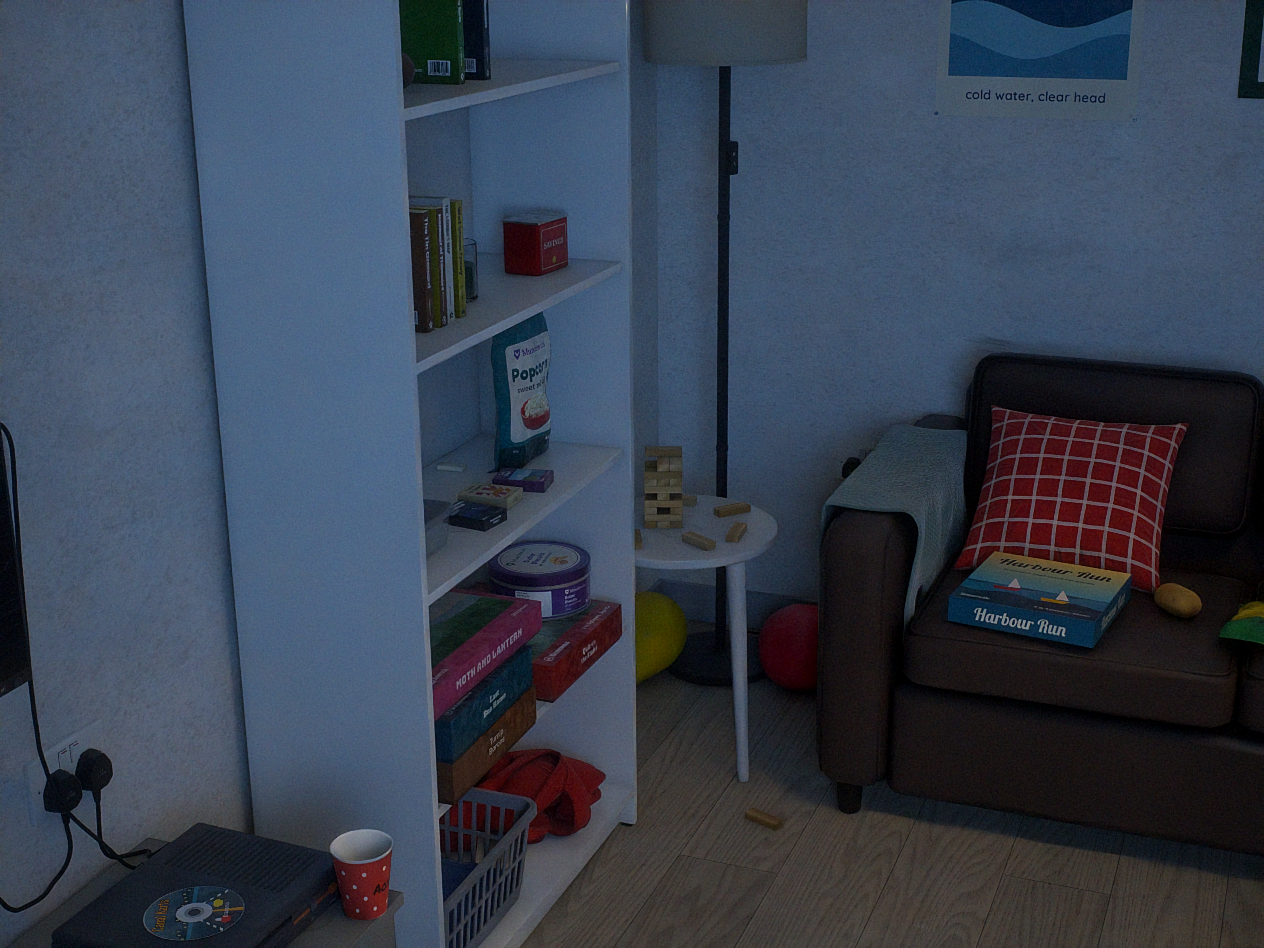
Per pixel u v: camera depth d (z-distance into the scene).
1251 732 3.048
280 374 2.391
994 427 3.523
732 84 3.892
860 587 3.179
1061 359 3.560
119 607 2.319
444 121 2.951
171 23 2.289
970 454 3.653
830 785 3.500
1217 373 3.448
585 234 3.019
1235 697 3.013
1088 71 3.604
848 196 3.870
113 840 2.361
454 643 2.654
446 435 3.083
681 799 3.451
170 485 2.396
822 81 3.815
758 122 3.896
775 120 3.880
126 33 2.207
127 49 2.212
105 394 2.244
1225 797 3.066
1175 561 3.625
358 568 2.439
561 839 3.138
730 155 3.674
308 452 2.412
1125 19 3.548
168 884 2.174
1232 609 3.229
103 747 2.303
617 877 3.176
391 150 2.226
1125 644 3.054
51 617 2.192
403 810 2.537
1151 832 3.137
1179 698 2.994
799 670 3.829
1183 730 3.068
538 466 3.017
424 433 3.004
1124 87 3.587
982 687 3.122
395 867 2.574
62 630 2.215
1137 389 3.480
